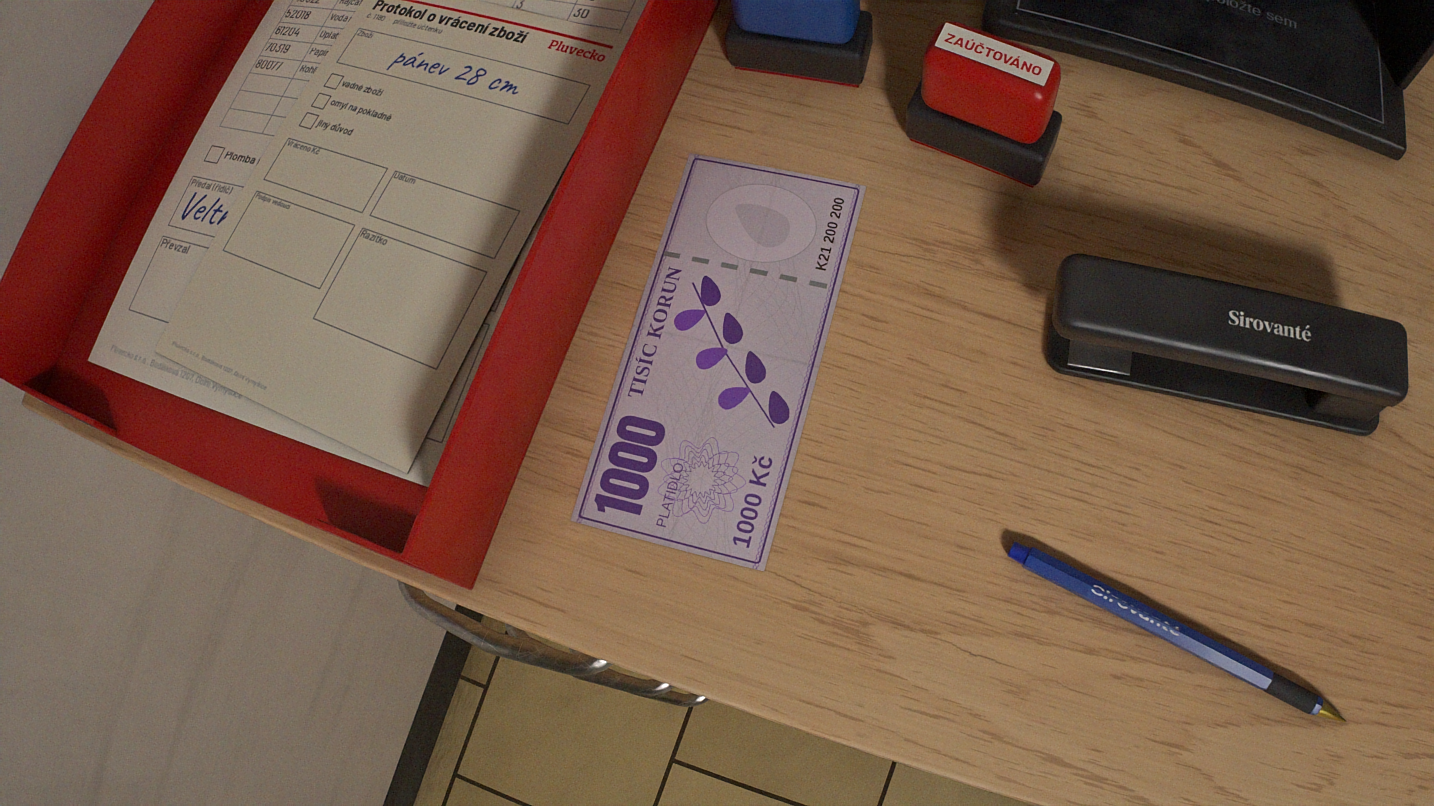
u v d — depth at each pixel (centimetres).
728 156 42.8
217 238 44.3
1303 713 33.7
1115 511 36.8
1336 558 35.1
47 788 51.9
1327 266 38.4
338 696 87.9
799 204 41.7
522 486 39.7
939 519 37.5
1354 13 40.0
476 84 44.8
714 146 43.0
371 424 40.6
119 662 57.8
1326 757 33.0
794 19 39.5
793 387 39.5
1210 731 34.0
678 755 108.7
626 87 38.3
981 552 36.9
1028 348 38.9
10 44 36.8
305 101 45.9
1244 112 40.8
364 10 47.2
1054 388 38.3
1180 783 33.6
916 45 43.4
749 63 43.0
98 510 53.4
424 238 42.7
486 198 42.9
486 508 37.8
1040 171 39.3
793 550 37.8
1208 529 36.1
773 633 37.0
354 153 44.6
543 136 43.5
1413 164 39.2
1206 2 40.8
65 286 43.2
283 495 40.5
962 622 36.3
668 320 40.9
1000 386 38.6
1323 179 39.5
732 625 37.2
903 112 42.5
